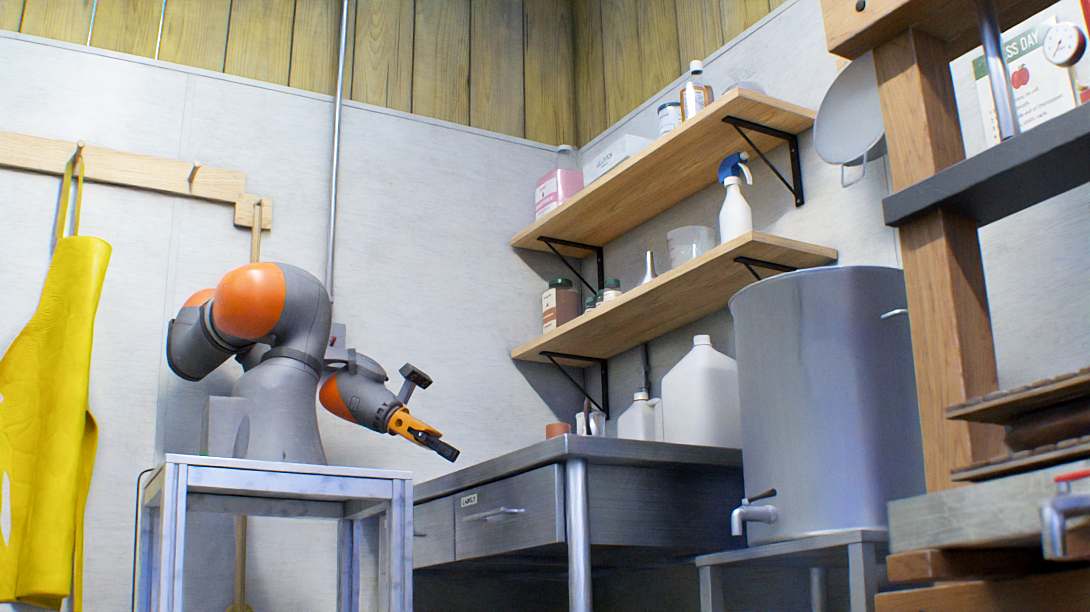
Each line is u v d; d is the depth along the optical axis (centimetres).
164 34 293.6
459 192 327.4
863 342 186.4
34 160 264.6
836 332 187.4
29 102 269.3
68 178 265.5
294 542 275.3
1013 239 203.1
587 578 198.4
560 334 297.7
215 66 299.0
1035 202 161.0
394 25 332.1
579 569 198.5
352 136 314.5
